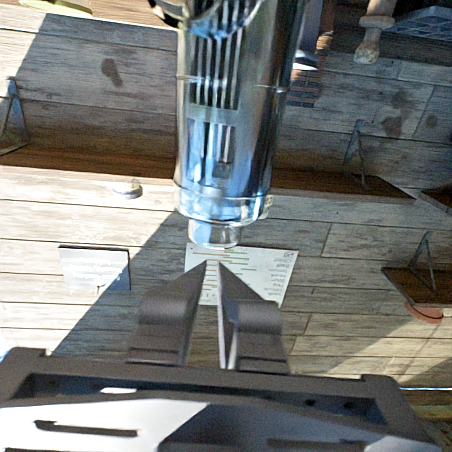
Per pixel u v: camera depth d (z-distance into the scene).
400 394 0.098
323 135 0.805
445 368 1.470
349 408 0.098
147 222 0.919
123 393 0.076
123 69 0.694
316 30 0.497
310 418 0.077
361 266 1.070
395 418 0.089
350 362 1.391
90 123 0.753
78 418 0.077
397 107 0.778
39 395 0.107
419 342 1.339
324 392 0.095
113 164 0.696
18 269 0.987
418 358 1.408
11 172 0.621
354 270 1.078
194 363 1.323
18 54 0.667
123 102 0.732
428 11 0.435
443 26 0.494
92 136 0.770
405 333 1.297
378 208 0.942
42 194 0.850
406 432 0.083
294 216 0.939
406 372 1.468
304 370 1.404
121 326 1.165
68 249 0.947
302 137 0.804
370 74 0.732
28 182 0.828
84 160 0.698
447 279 1.040
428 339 1.331
